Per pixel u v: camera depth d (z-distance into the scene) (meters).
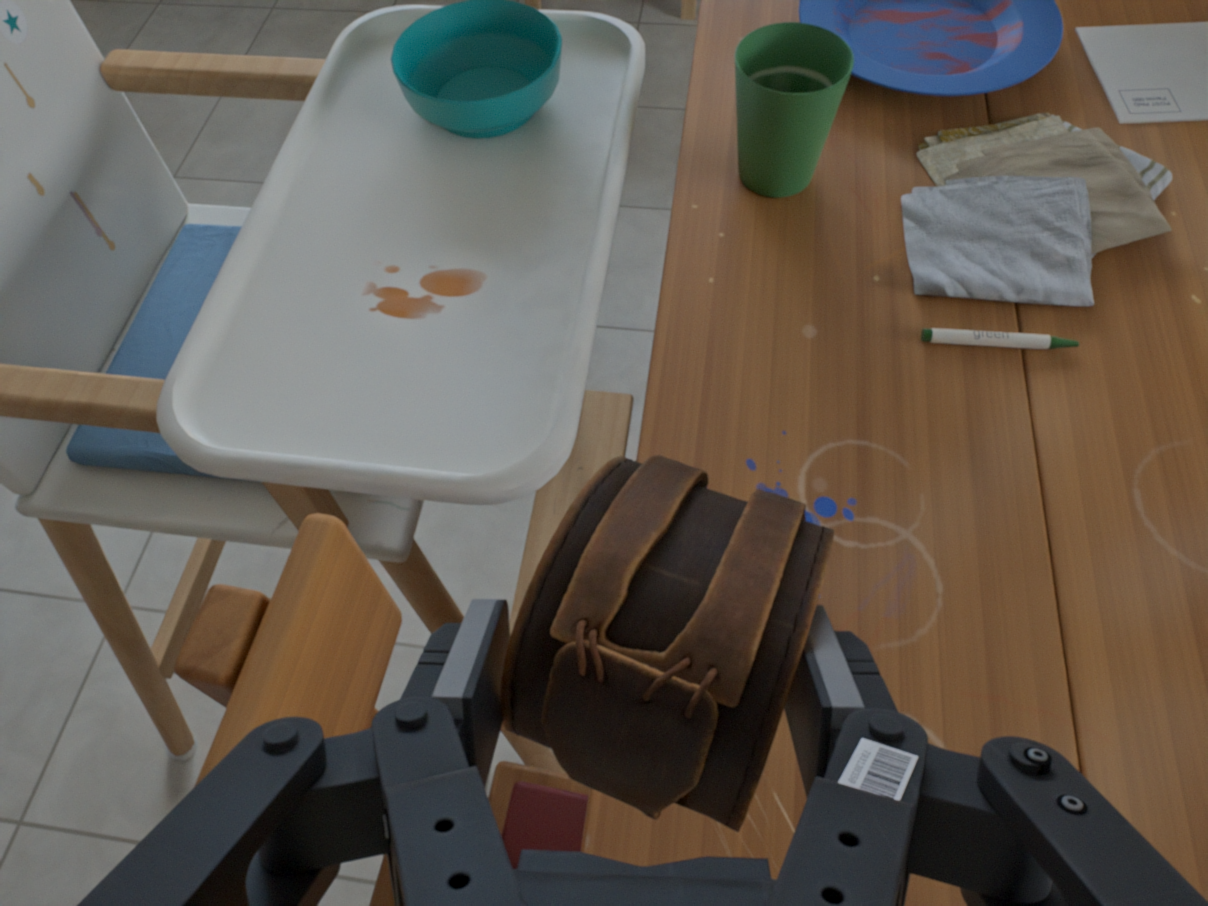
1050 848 0.104
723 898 0.098
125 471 0.699
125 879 0.100
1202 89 0.626
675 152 1.736
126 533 1.333
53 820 1.114
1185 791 0.381
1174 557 0.439
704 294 0.546
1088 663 0.413
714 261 0.561
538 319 0.528
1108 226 0.543
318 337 0.528
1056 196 0.549
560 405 0.478
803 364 0.514
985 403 0.494
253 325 0.536
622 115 0.604
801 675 0.151
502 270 0.550
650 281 1.556
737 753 0.148
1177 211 0.566
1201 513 0.452
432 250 0.563
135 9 2.104
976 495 0.463
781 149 0.546
